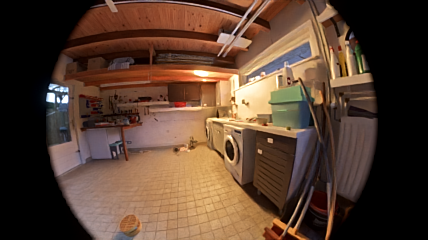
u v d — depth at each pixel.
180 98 2.694
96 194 0.874
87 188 0.918
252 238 0.575
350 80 0.418
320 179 0.716
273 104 0.905
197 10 0.916
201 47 1.917
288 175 0.654
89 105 1.824
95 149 1.818
